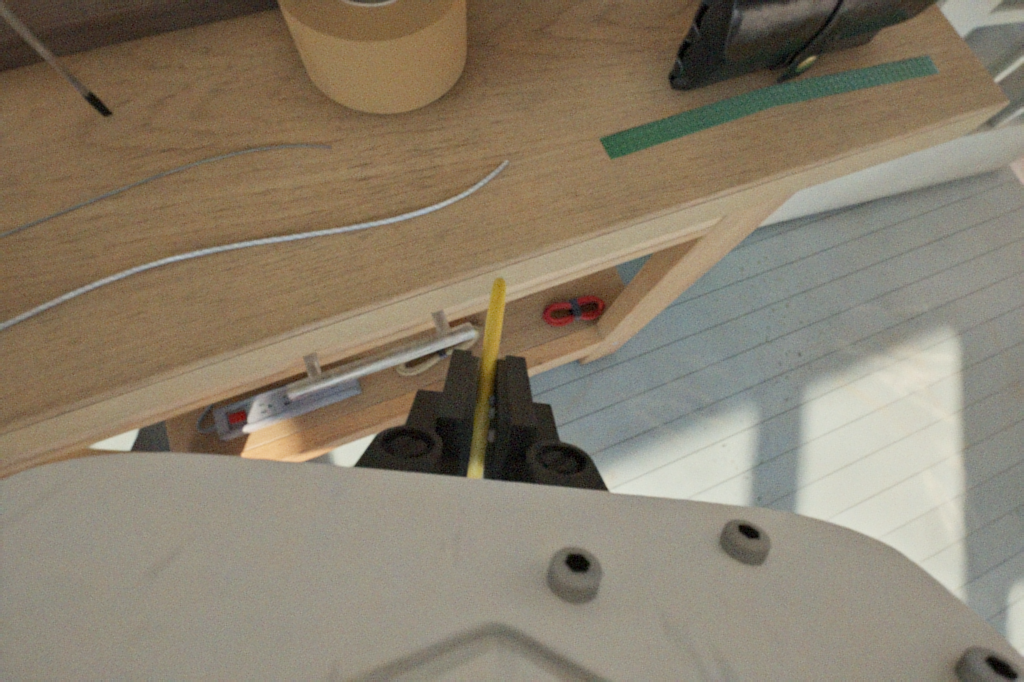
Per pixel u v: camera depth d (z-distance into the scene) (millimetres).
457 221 254
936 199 1285
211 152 253
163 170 248
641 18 305
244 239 242
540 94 282
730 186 275
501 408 95
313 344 252
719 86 295
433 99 272
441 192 258
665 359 1092
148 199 243
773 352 1120
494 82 281
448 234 252
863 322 1162
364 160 260
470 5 296
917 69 314
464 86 279
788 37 252
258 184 251
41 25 246
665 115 285
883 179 1124
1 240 231
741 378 1096
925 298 1196
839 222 1236
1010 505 1068
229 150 255
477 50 287
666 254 569
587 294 902
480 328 859
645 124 282
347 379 327
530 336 870
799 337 1136
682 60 282
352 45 224
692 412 1064
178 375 224
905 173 1128
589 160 272
